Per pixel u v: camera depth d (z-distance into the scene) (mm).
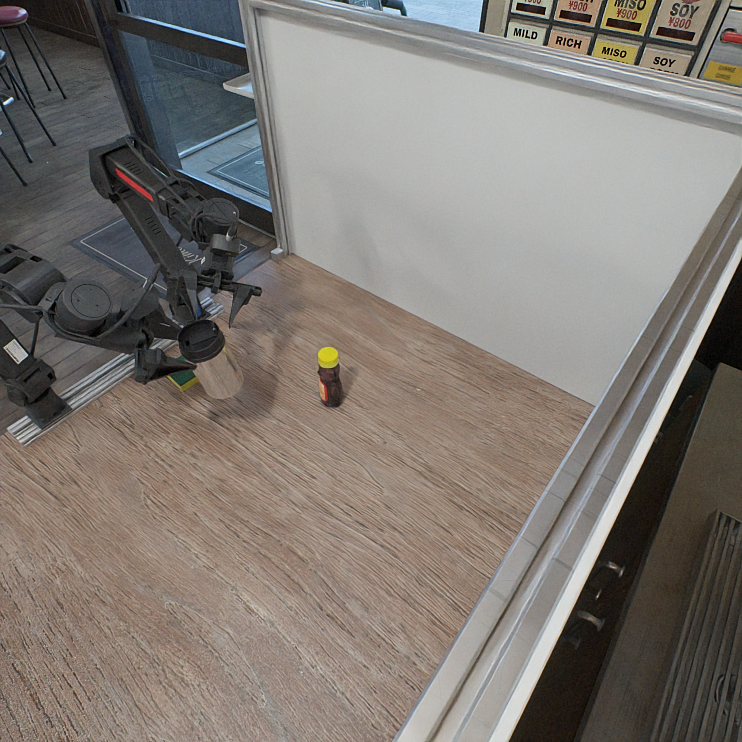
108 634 812
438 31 819
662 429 1419
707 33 984
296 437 1067
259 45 1094
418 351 1236
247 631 816
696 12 969
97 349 2251
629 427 295
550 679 977
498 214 986
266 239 2827
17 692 759
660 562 764
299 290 1391
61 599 848
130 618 828
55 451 1042
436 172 1018
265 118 1194
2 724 732
